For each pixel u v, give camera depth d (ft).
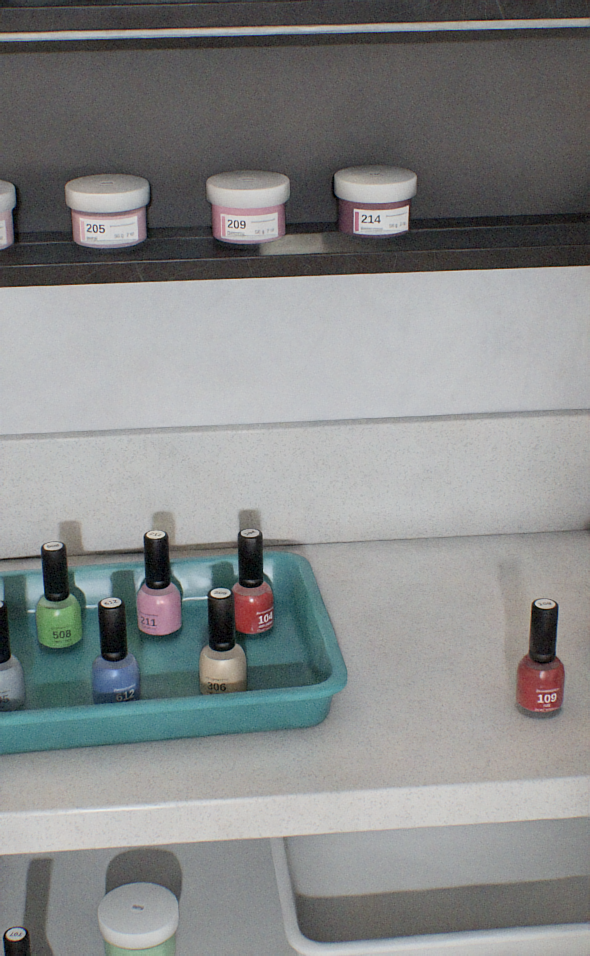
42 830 3.155
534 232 3.758
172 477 4.079
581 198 3.903
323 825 3.212
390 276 3.982
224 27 3.432
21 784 3.224
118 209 3.582
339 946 3.607
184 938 3.882
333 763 3.280
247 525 4.151
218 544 4.165
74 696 3.506
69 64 3.667
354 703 3.486
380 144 3.806
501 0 3.430
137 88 3.702
